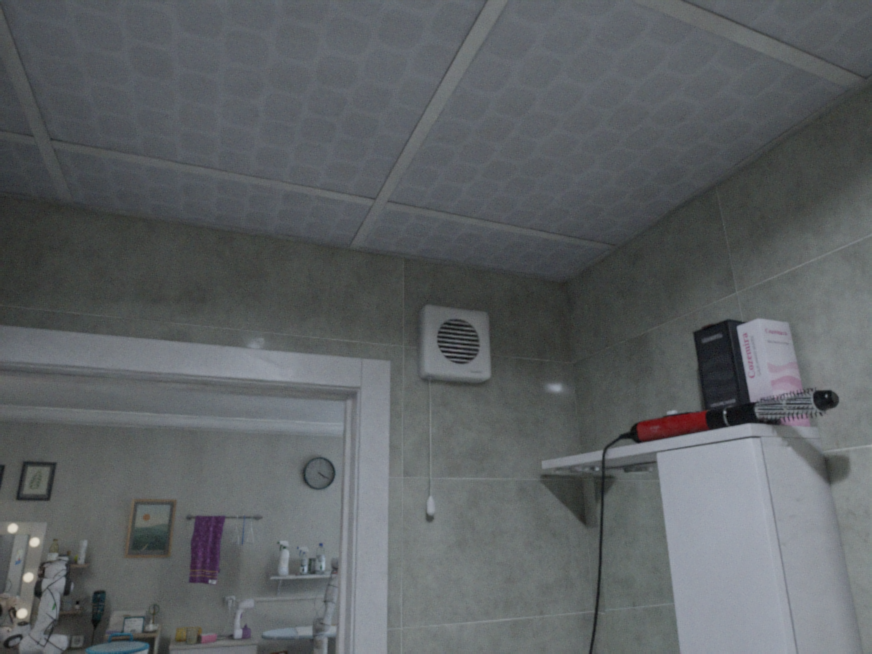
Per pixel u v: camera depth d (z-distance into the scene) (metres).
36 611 3.956
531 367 1.482
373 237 1.339
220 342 1.212
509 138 0.994
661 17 0.749
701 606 0.874
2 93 0.862
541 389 1.473
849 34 0.773
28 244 1.129
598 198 1.185
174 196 1.156
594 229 1.313
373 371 1.303
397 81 0.859
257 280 1.283
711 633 0.850
